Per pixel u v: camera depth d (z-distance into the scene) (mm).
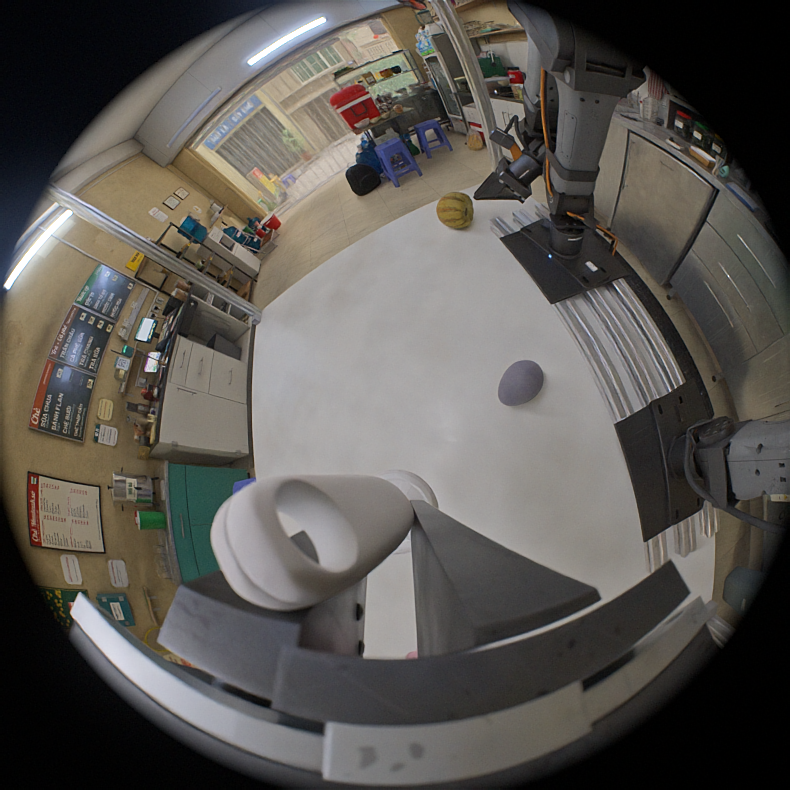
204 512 1219
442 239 487
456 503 340
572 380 311
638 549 193
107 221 185
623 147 416
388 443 414
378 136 2102
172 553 858
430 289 462
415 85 1548
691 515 137
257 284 2727
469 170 1698
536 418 323
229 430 1617
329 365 522
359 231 2029
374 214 2029
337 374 504
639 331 260
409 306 472
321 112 3912
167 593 819
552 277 324
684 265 522
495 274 409
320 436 482
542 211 366
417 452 388
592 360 279
